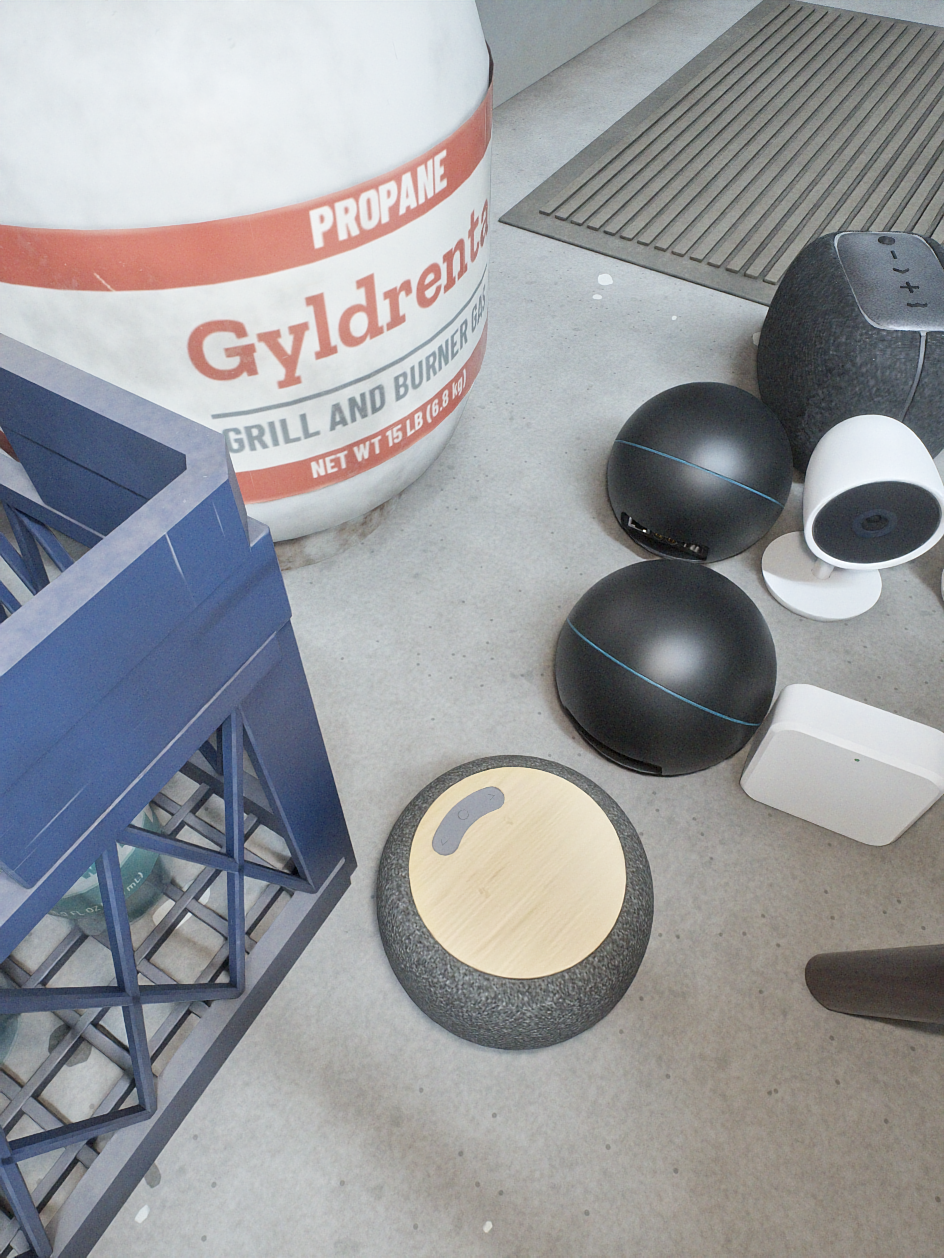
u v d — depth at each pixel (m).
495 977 0.326
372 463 0.448
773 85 1.017
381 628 0.531
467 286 0.437
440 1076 0.377
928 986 0.320
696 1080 0.376
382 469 0.461
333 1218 0.346
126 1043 0.386
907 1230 0.344
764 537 0.577
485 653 0.519
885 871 0.434
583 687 0.422
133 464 0.233
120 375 0.368
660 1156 0.359
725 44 1.105
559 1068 0.379
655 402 0.520
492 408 0.663
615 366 0.695
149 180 0.310
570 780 0.377
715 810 0.455
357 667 0.512
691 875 0.433
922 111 0.969
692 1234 0.343
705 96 1.008
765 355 0.594
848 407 0.529
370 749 0.478
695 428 0.493
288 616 0.264
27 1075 0.379
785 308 0.570
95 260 0.326
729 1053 0.383
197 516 0.204
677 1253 0.339
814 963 0.396
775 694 0.500
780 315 0.575
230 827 0.299
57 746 0.197
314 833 0.363
